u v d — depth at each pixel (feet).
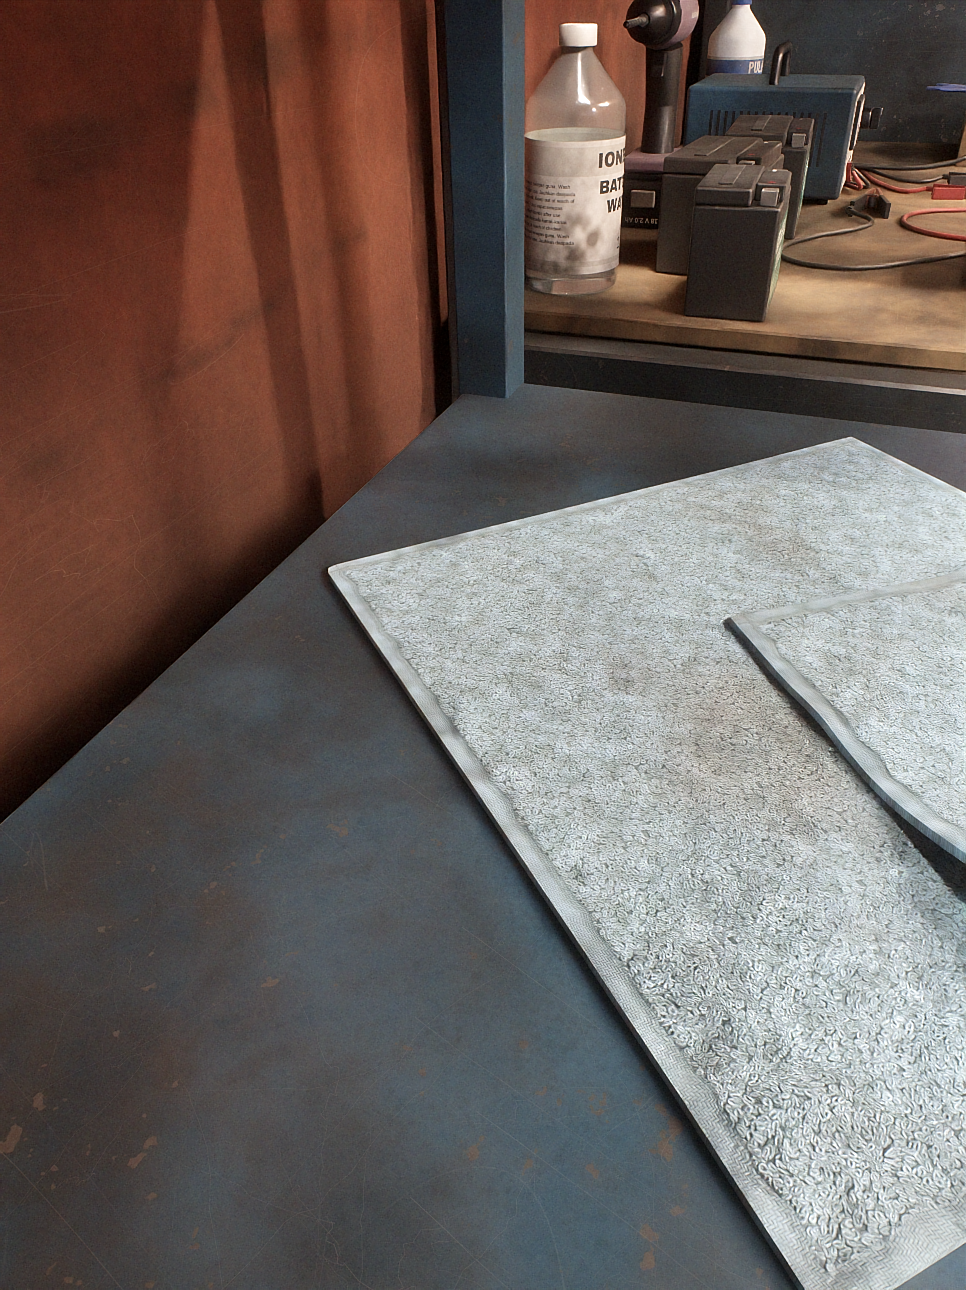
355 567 1.502
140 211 1.655
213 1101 0.808
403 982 0.900
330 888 0.994
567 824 1.045
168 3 1.625
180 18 1.658
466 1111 0.797
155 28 1.608
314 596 1.458
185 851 1.039
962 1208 0.717
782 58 3.818
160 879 1.007
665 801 1.071
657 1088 0.811
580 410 2.047
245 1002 0.885
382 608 1.404
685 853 1.008
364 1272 0.700
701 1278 0.693
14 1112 0.804
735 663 1.279
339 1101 0.806
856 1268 0.686
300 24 1.983
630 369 2.682
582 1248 0.711
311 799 1.101
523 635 1.341
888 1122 0.771
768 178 2.634
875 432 1.924
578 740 1.158
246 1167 0.763
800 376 2.533
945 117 5.278
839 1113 0.778
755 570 1.473
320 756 1.161
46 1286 0.696
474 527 1.628
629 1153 0.767
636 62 4.459
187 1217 0.733
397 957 0.923
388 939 0.940
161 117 1.660
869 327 2.650
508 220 1.913
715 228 2.602
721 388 2.621
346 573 1.488
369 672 1.298
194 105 1.731
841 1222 0.711
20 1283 0.698
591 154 2.704
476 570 1.488
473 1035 0.854
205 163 1.788
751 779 1.097
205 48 1.730
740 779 1.098
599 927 0.932
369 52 2.254
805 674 1.236
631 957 0.904
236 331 1.974
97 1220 0.733
